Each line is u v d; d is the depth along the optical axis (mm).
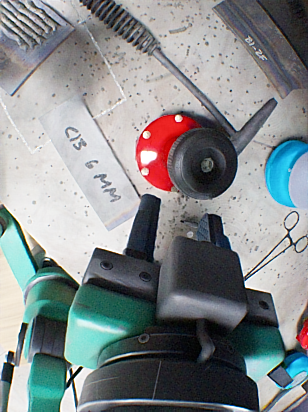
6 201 299
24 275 425
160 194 340
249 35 302
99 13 264
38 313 350
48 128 285
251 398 63
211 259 94
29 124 284
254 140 345
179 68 303
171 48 295
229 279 88
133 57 289
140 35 261
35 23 242
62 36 255
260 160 358
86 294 88
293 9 308
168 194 342
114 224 331
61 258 333
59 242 327
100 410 72
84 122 292
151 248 131
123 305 89
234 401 59
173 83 307
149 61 294
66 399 1541
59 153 295
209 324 83
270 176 335
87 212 326
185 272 85
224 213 366
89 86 288
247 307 80
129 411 60
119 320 83
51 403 256
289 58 287
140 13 274
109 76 289
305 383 560
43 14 240
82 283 94
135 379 63
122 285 97
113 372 67
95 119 300
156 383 61
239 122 337
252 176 361
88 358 92
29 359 301
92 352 89
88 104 293
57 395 266
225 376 64
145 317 87
